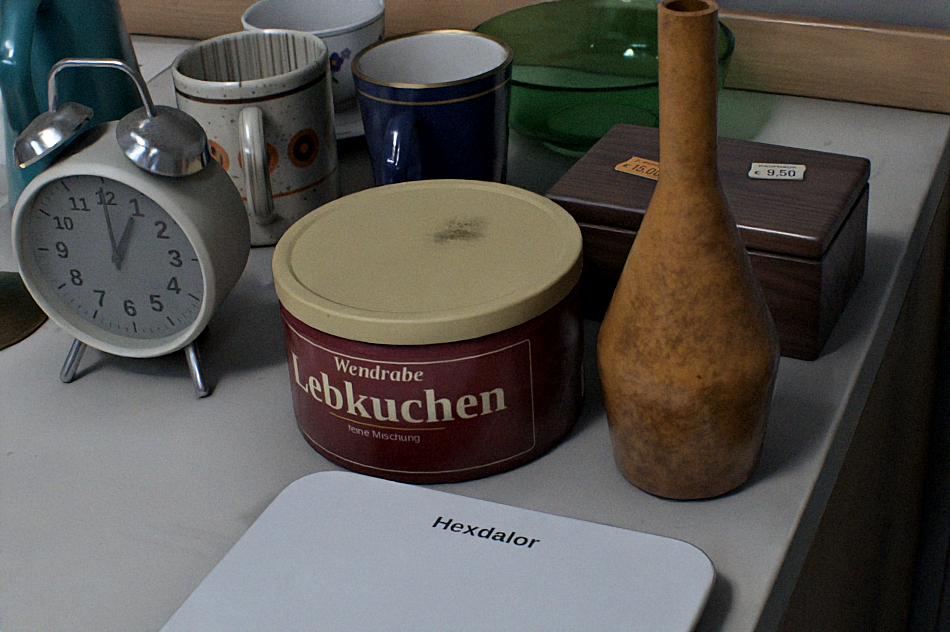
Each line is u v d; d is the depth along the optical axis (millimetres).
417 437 614
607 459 634
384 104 748
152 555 596
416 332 590
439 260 631
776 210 682
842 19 930
